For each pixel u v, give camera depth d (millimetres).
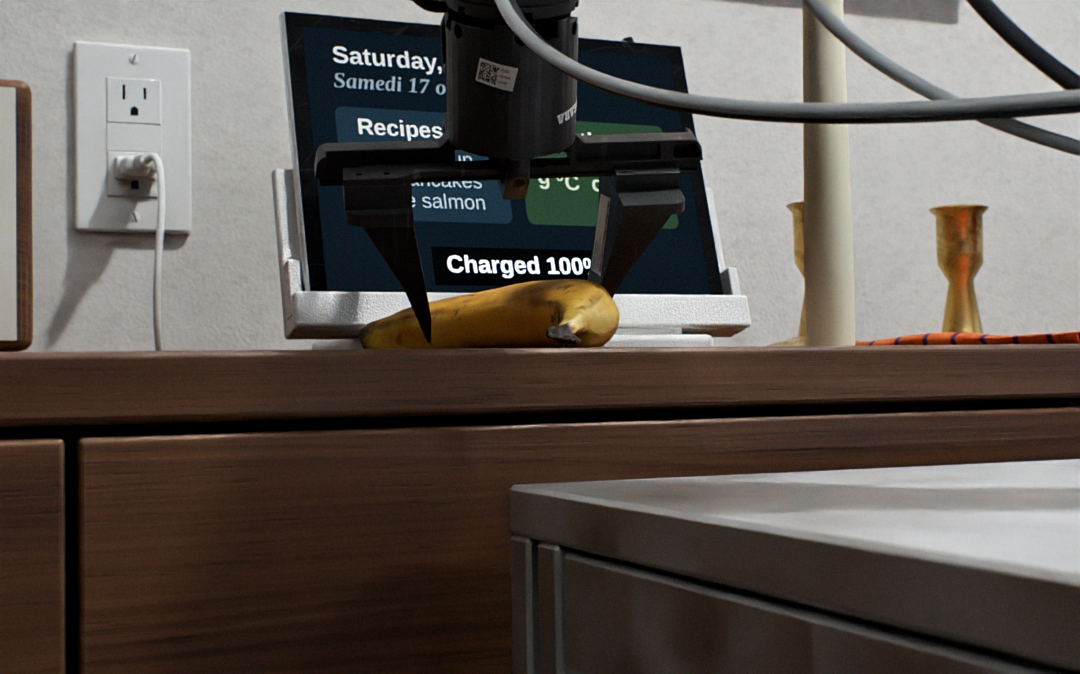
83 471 490
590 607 440
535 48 496
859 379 620
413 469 537
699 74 1107
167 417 502
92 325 919
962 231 1023
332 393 526
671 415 1027
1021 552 285
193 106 950
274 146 971
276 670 514
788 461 604
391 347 728
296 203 797
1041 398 663
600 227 705
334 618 523
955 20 1210
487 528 548
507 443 553
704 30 1111
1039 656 261
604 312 652
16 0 908
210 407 508
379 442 532
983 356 648
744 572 354
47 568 484
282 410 518
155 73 935
